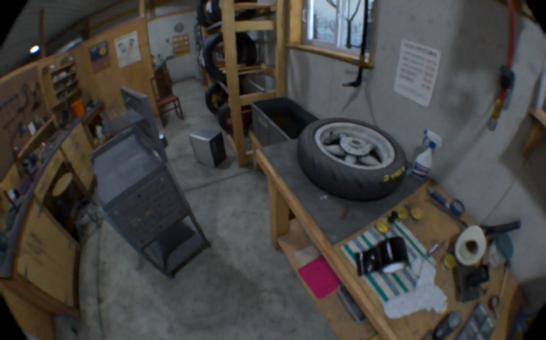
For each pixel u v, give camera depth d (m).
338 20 1.034
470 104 0.448
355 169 0.600
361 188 0.580
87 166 1.728
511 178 0.320
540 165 0.165
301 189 0.697
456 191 0.608
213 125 2.951
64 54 1.358
